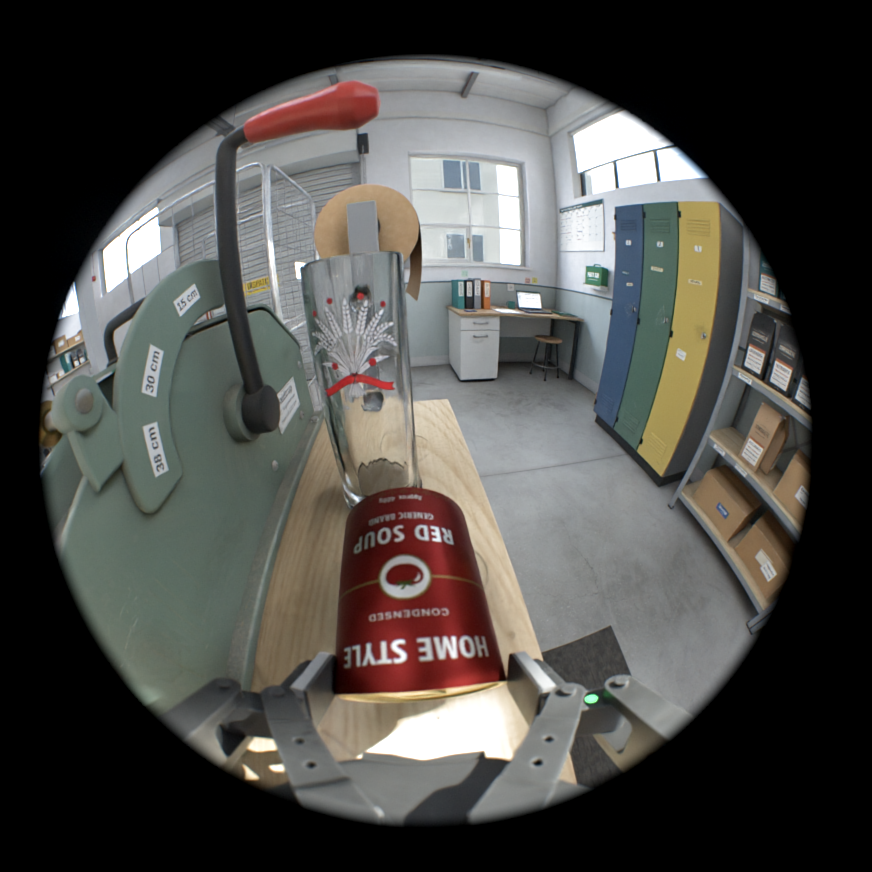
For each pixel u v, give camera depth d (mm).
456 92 1302
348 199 297
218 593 129
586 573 1014
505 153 1877
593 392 2613
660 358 1222
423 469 300
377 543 129
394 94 1294
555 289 2917
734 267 565
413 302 2920
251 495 203
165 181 1216
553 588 986
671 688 436
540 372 3104
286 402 296
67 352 1373
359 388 176
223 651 110
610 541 1132
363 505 157
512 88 1085
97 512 53
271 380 259
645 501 1307
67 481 70
